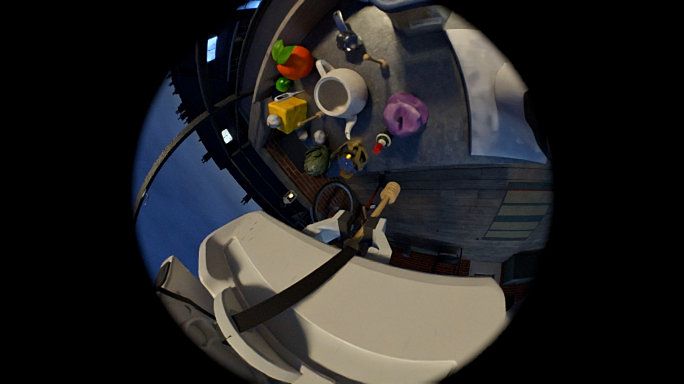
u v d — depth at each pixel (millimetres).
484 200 783
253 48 638
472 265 1399
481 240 1072
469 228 1149
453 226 1350
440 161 247
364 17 66
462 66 61
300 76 208
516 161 77
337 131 371
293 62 158
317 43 152
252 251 56
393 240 2858
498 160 123
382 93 212
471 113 113
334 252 57
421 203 1482
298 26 87
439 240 1777
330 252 57
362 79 185
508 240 606
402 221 2044
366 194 2068
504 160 108
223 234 65
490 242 936
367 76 194
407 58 120
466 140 166
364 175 1763
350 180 2027
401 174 1362
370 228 83
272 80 269
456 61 65
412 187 1395
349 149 377
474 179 775
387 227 2524
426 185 1241
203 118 254
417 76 141
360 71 190
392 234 2640
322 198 1814
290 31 94
